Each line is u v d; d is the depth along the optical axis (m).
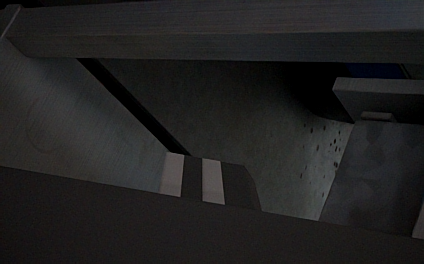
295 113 1.346
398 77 0.719
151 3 0.721
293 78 1.335
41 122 0.902
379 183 0.552
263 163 1.287
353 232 0.061
